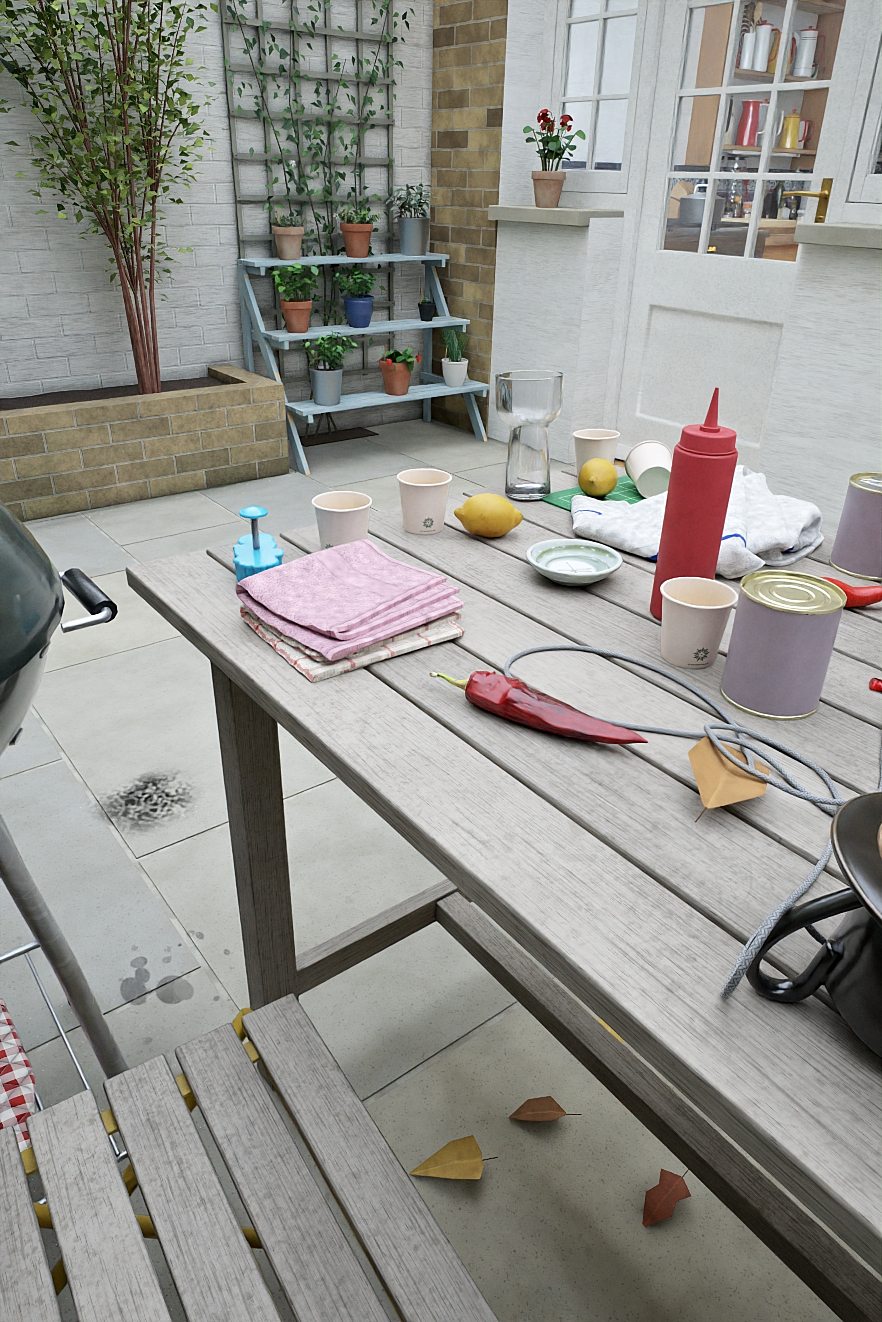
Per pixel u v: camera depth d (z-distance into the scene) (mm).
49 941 829
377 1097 1207
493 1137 1157
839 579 915
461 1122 1175
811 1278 866
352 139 3779
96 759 1876
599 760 621
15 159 3086
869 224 2780
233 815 1007
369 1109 1188
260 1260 1020
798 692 661
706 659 736
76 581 882
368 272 4039
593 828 557
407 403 4484
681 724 664
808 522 956
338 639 721
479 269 3982
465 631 792
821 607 643
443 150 3955
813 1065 409
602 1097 1211
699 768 569
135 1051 1258
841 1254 868
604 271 3585
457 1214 1070
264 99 3460
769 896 506
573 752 629
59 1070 1229
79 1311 562
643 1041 430
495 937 1220
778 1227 889
